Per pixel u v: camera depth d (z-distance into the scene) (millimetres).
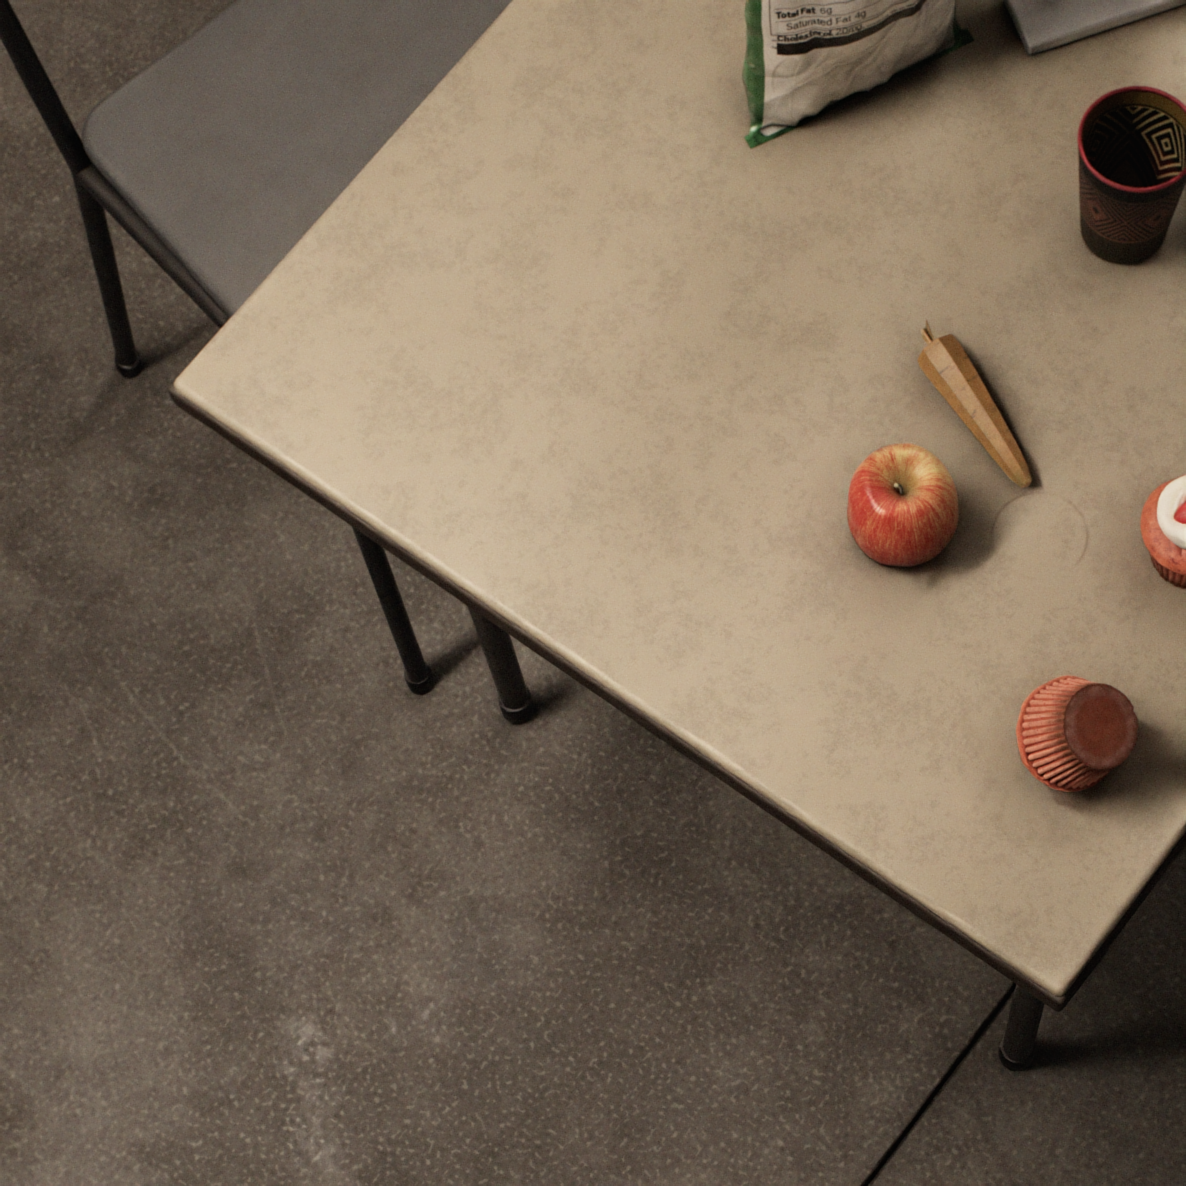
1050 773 1644
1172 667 1707
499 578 1735
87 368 2621
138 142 2162
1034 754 1641
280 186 2138
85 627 2544
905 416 1761
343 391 1775
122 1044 2429
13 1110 2414
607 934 2448
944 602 1723
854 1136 2390
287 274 1800
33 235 2664
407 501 1752
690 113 1828
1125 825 1678
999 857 1674
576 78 1838
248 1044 2426
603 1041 2420
